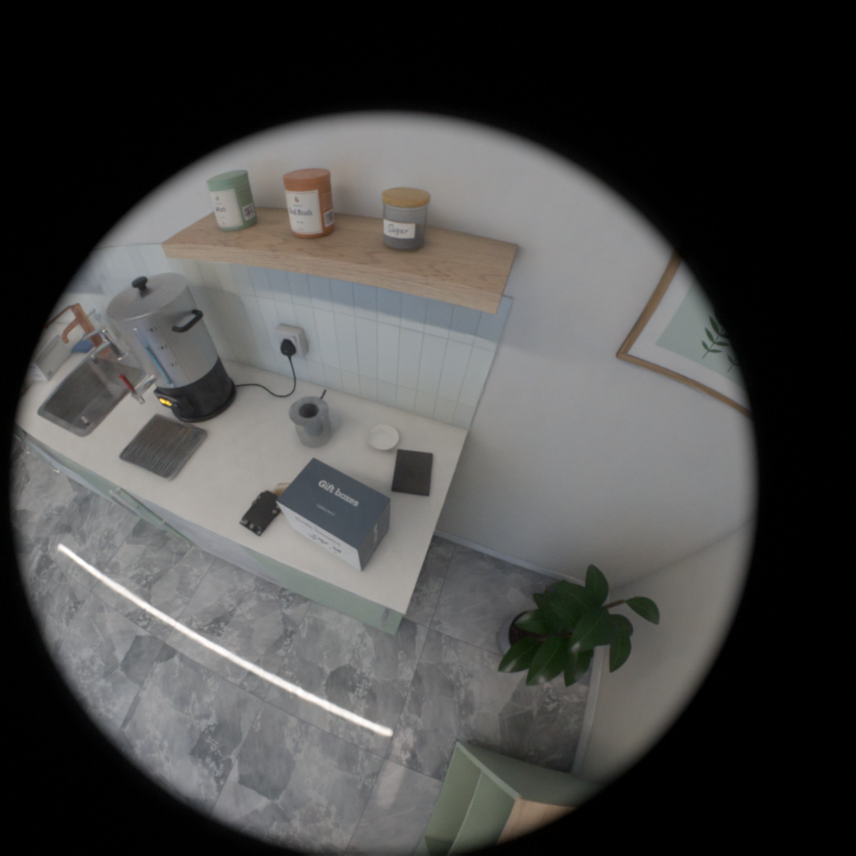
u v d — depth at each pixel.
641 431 0.801
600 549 1.326
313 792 1.220
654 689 1.020
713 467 0.777
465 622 1.590
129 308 0.716
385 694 1.429
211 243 0.582
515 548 1.611
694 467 0.809
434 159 0.505
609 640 0.935
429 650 1.526
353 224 0.610
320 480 0.749
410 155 0.512
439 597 1.651
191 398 0.969
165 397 0.957
